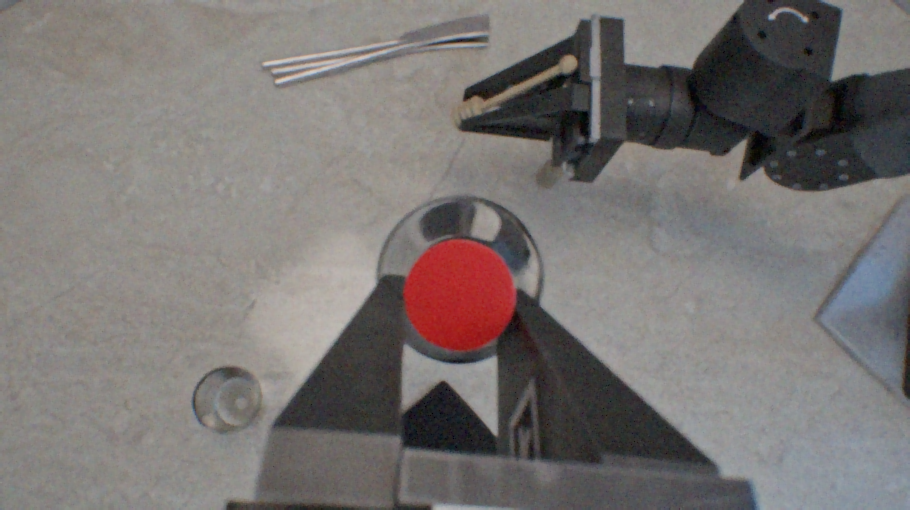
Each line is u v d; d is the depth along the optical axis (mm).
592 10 642
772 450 531
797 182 441
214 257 503
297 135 547
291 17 582
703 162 608
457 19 611
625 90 406
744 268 580
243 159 532
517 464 80
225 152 531
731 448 525
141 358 471
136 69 541
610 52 408
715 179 604
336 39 583
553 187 573
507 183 566
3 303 467
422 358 506
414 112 573
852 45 686
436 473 78
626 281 556
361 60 568
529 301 167
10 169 498
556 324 149
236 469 459
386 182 547
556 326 147
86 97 526
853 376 564
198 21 565
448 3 616
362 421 88
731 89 370
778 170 436
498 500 77
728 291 570
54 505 433
